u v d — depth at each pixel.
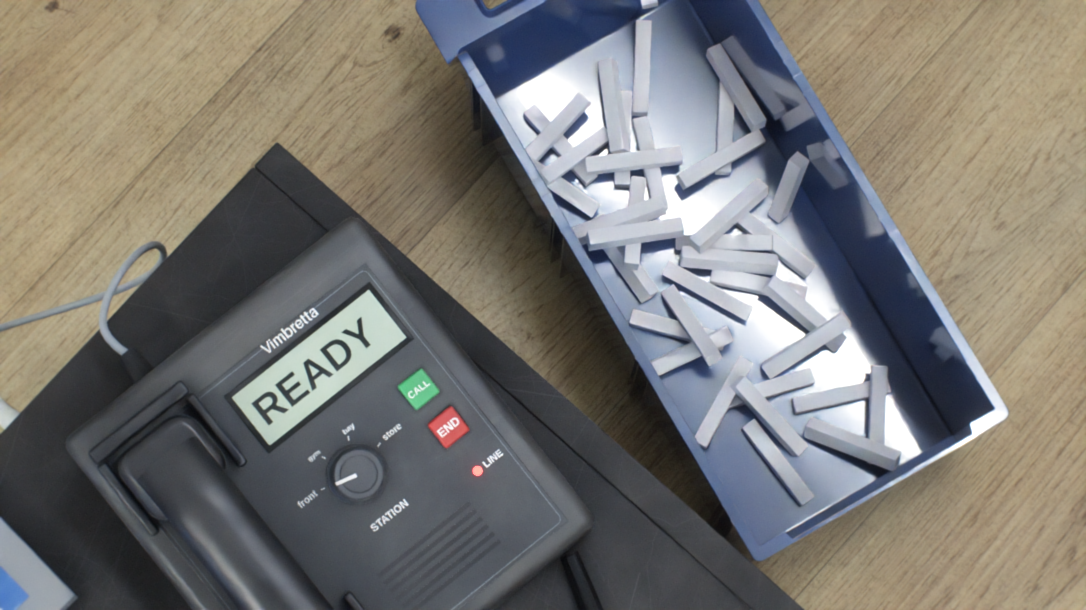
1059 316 2.233
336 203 1.501
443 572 1.427
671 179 2.245
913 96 2.269
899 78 2.272
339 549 1.422
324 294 1.430
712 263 2.213
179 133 2.264
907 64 2.275
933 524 2.200
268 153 1.507
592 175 2.233
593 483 1.471
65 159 2.260
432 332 1.435
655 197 2.207
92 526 1.467
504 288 2.238
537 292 2.238
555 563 1.463
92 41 2.280
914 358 2.196
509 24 2.183
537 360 2.227
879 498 2.204
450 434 1.430
